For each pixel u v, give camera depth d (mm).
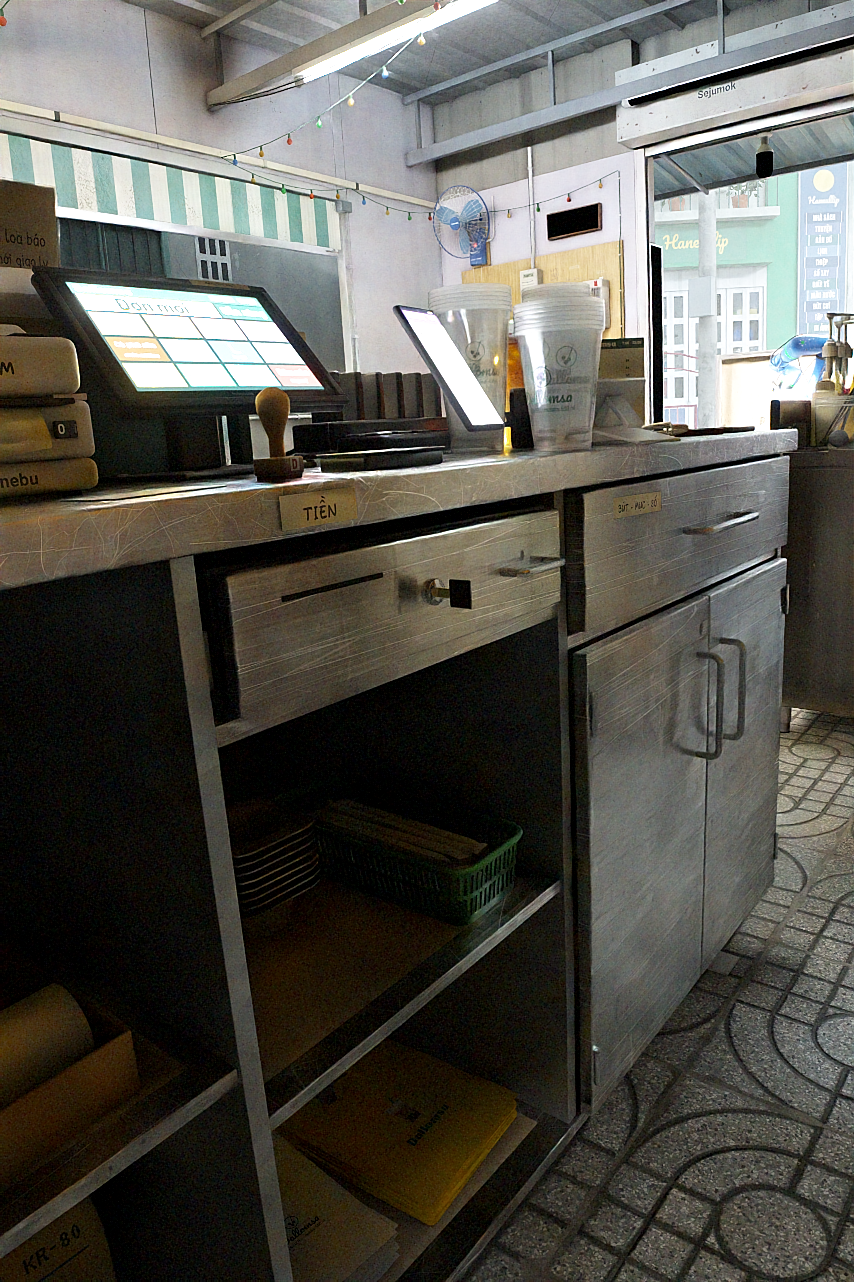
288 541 671
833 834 1942
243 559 583
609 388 1008
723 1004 1401
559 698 902
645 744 1032
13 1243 480
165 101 3999
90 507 450
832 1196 1026
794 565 2411
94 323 730
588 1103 1031
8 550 415
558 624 883
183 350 775
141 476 783
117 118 3823
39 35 3501
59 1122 538
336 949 847
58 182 3665
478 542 738
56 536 433
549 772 932
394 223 5308
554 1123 1034
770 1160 1089
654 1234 998
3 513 453
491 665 949
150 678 559
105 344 721
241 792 1220
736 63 4014
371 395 1133
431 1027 1152
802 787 2200
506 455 843
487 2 3145
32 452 571
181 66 4041
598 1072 1016
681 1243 983
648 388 5001
